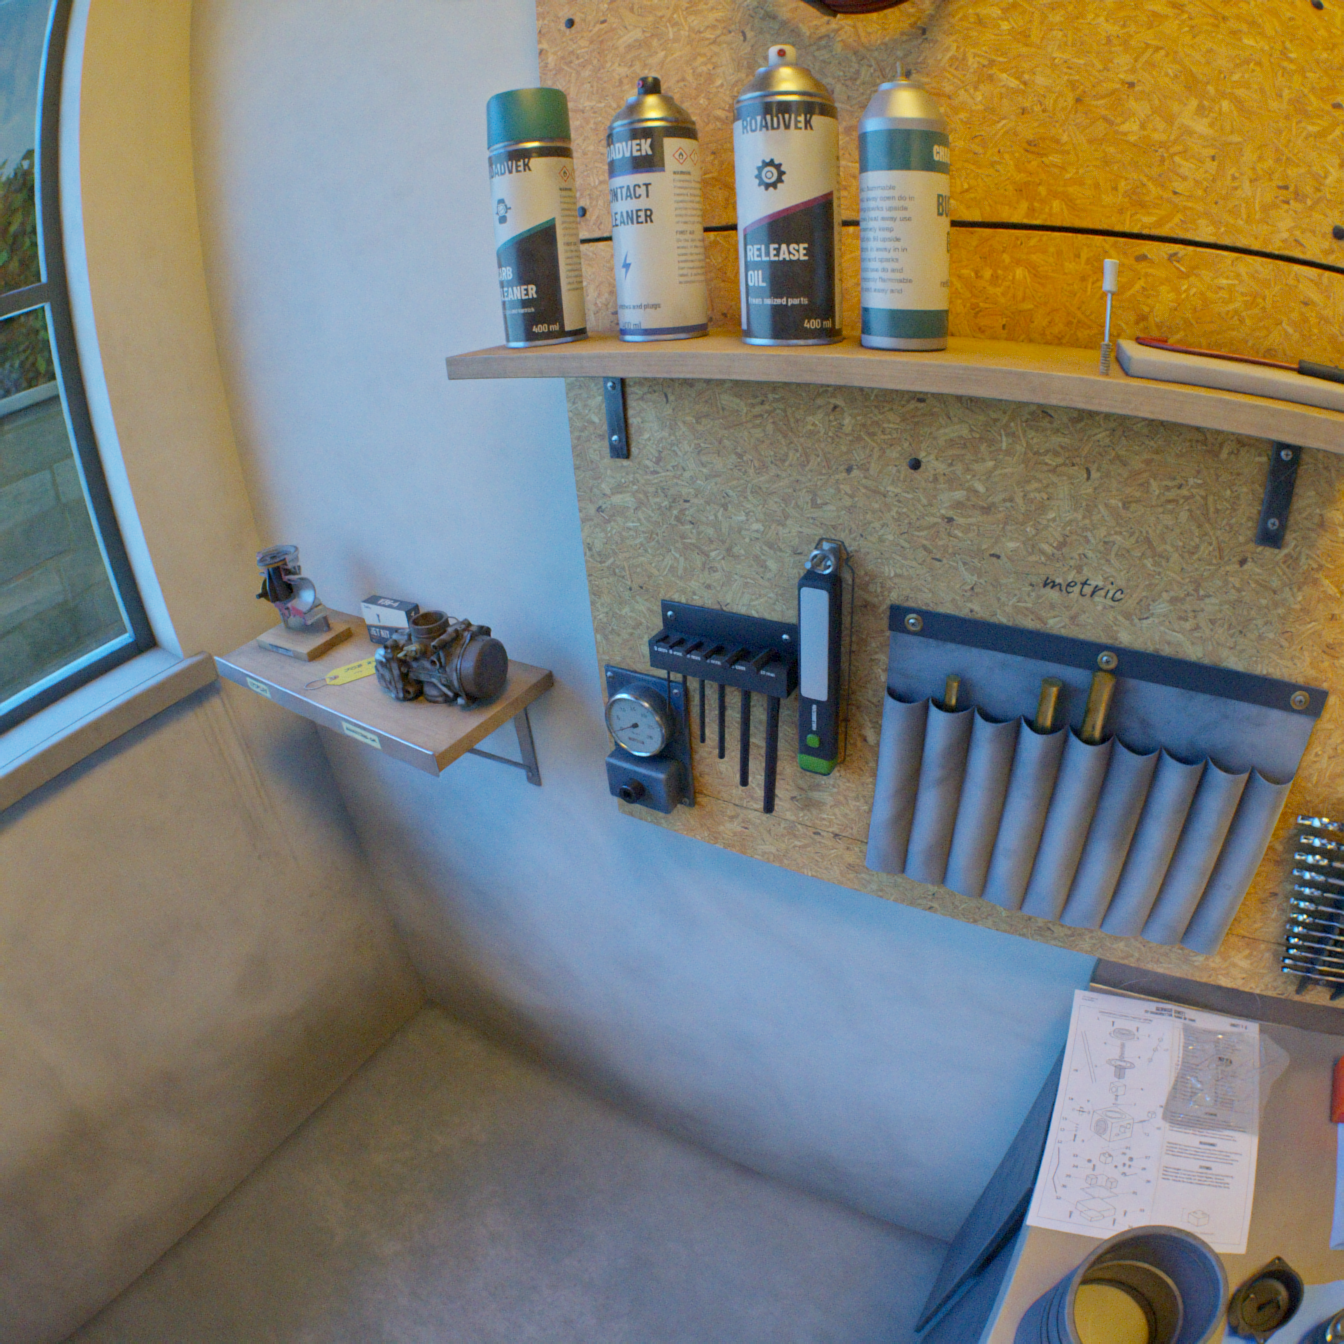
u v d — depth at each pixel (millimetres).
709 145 517
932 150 357
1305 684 469
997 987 796
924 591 601
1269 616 466
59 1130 836
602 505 724
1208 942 562
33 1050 819
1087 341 457
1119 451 479
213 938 1171
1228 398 310
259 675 941
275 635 1013
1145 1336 362
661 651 726
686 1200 1269
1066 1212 488
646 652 779
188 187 876
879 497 586
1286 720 484
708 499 663
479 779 1115
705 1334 1012
